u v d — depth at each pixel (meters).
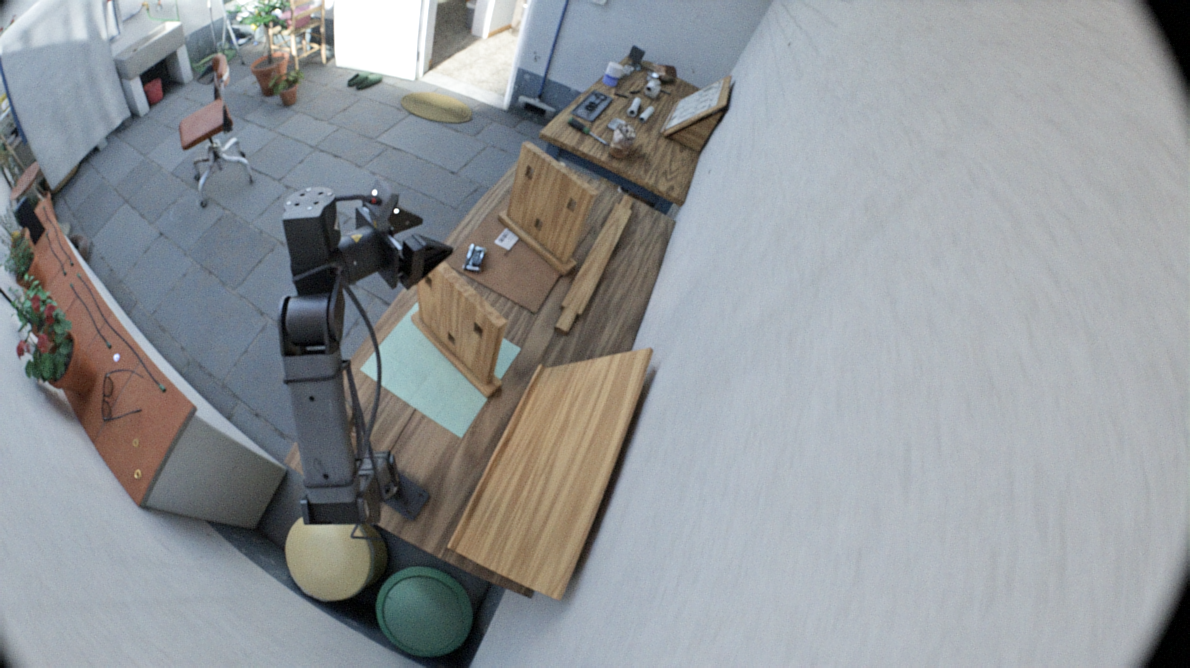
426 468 0.841
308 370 0.359
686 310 0.794
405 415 0.884
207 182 1.876
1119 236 0.055
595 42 2.279
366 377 0.897
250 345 1.562
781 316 0.401
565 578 0.545
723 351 0.515
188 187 1.815
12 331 0.322
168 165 1.829
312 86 2.580
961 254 0.176
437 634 0.901
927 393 0.174
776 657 0.171
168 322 1.430
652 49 2.191
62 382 0.449
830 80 0.498
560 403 0.874
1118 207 0.053
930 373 0.177
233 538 0.926
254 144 2.130
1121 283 0.054
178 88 2.215
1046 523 0.069
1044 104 0.100
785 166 0.576
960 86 0.191
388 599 0.930
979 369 0.141
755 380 0.395
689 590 0.302
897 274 0.239
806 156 0.502
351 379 0.418
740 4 1.743
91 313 0.663
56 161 0.760
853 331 0.270
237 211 1.856
